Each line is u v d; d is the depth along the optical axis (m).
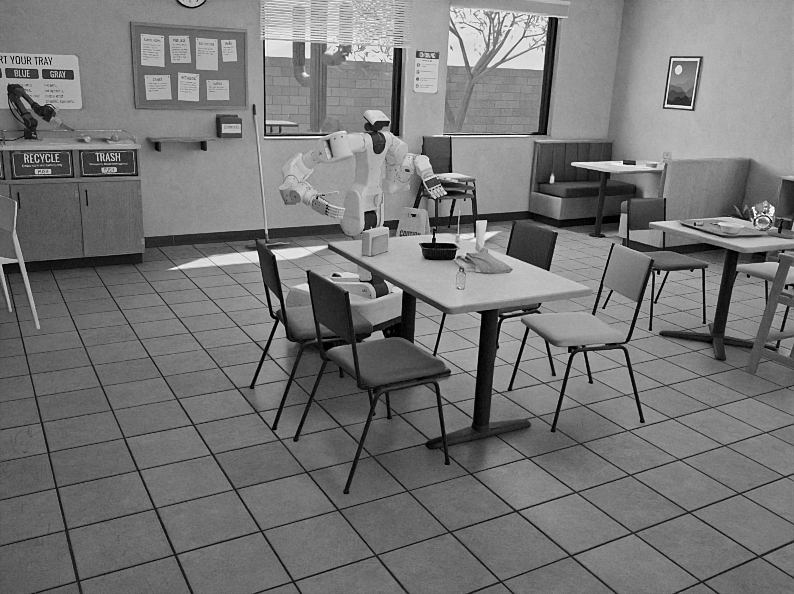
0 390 3.729
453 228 8.092
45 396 3.686
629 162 8.054
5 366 4.018
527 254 4.190
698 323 5.243
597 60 8.656
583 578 2.516
